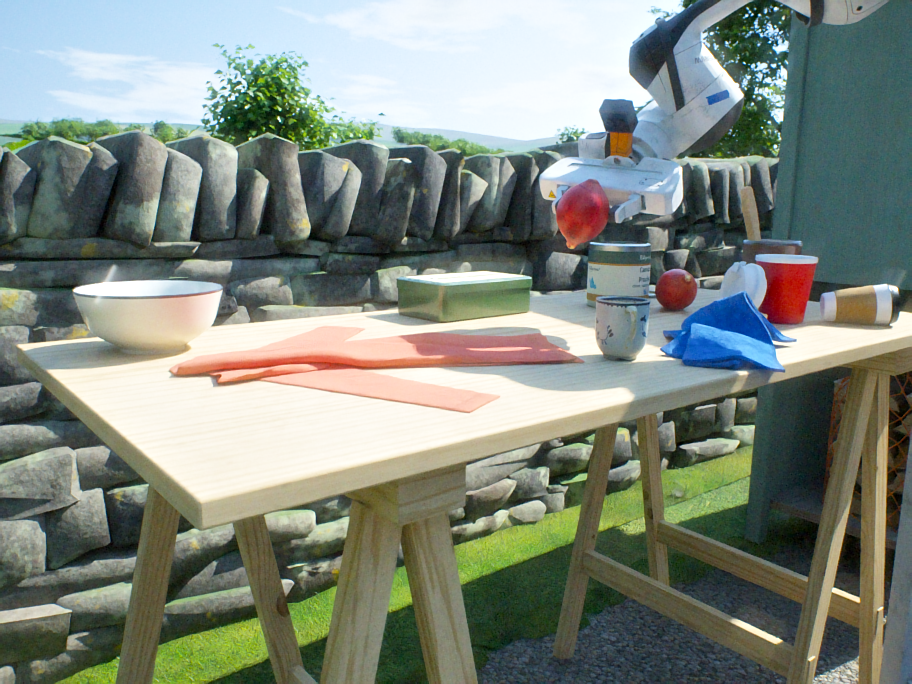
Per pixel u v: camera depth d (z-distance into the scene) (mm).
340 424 641
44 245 1510
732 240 3027
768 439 2129
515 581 1957
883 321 1200
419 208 2023
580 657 1633
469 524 2161
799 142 1991
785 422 2206
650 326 1169
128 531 1611
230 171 1710
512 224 2271
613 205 1016
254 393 737
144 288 999
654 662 1620
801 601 1494
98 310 856
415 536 670
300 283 1849
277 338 1021
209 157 1667
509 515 2281
